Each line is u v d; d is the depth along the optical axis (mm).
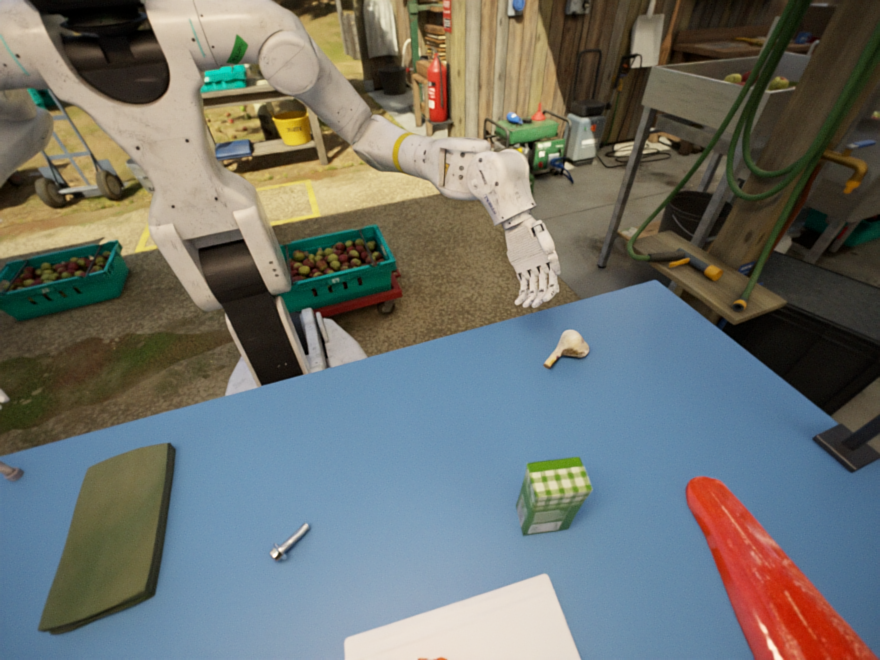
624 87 3534
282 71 603
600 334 739
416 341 1878
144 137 586
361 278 1807
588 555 459
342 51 9598
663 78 1562
